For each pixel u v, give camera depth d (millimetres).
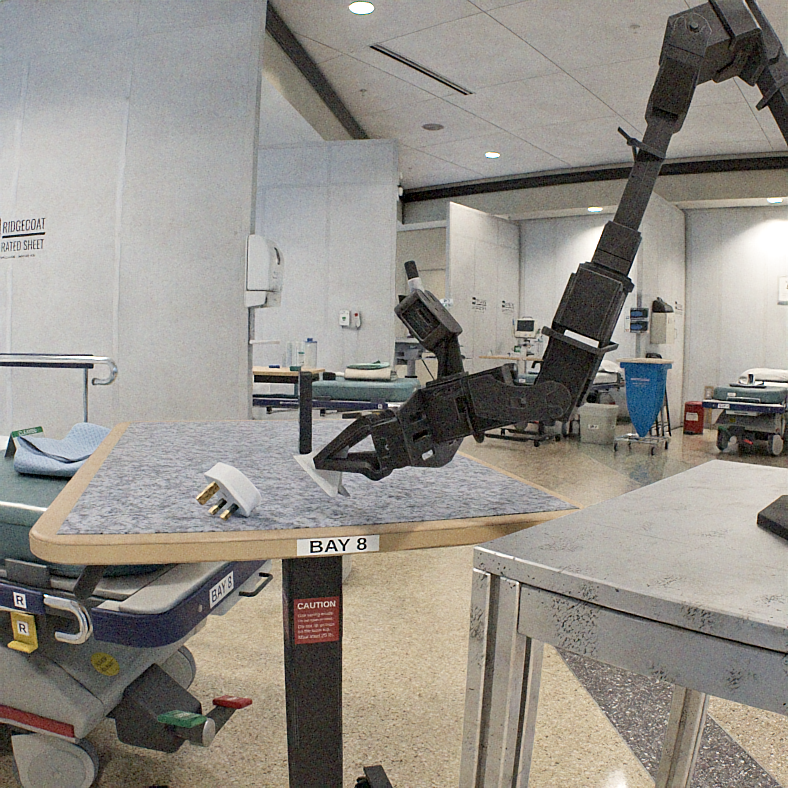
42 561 1095
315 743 671
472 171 8913
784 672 299
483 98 6022
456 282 8336
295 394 4567
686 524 497
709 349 7897
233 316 2541
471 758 456
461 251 8385
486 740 454
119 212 2596
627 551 435
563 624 402
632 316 6687
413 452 492
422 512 621
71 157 2623
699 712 754
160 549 512
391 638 2257
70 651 1281
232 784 1393
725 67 476
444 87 5775
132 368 2630
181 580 1136
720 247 7723
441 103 6215
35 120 2644
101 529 525
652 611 355
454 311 8336
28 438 1368
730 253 7649
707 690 331
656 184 7737
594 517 524
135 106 2557
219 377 2568
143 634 994
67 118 2617
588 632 388
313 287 5694
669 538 461
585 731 1637
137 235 2589
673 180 7594
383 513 615
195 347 2577
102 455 857
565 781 1418
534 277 9435
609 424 6637
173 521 563
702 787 1332
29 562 1088
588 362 486
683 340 8081
